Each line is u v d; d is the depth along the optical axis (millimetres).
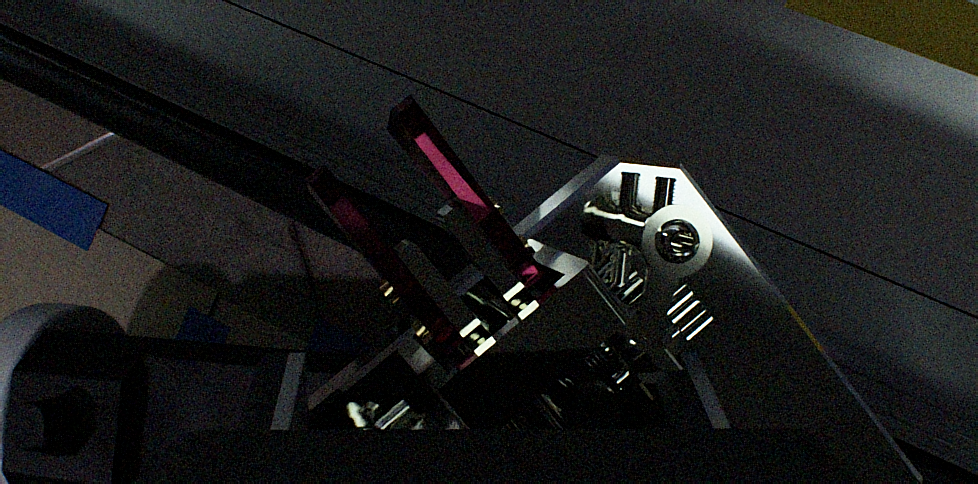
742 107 401
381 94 418
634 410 311
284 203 485
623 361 287
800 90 396
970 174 377
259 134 456
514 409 271
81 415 1248
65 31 478
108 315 1416
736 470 225
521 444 231
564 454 229
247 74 435
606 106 416
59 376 1260
